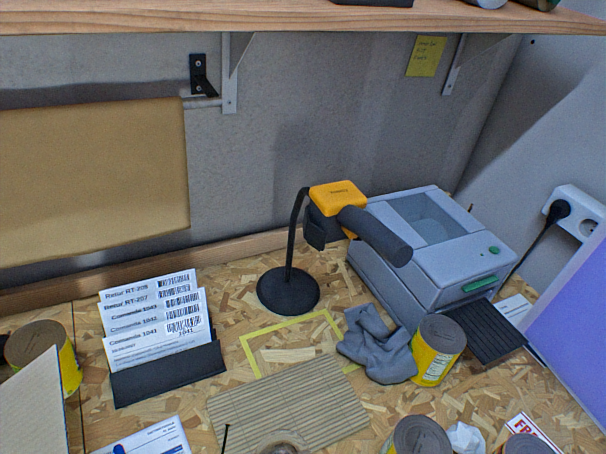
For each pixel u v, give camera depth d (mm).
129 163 530
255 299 764
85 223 551
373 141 837
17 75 488
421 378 653
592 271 626
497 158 956
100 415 567
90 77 527
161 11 339
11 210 495
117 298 600
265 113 681
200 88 598
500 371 705
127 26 334
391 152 883
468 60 769
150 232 616
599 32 621
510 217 955
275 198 815
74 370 574
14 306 663
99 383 602
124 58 531
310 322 738
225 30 372
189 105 525
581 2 724
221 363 635
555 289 692
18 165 469
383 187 948
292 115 707
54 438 390
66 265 693
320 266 853
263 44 604
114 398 583
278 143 732
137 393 584
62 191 510
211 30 366
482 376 693
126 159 525
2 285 660
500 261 678
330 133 772
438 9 496
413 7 485
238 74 616
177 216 623
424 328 633
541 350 734
